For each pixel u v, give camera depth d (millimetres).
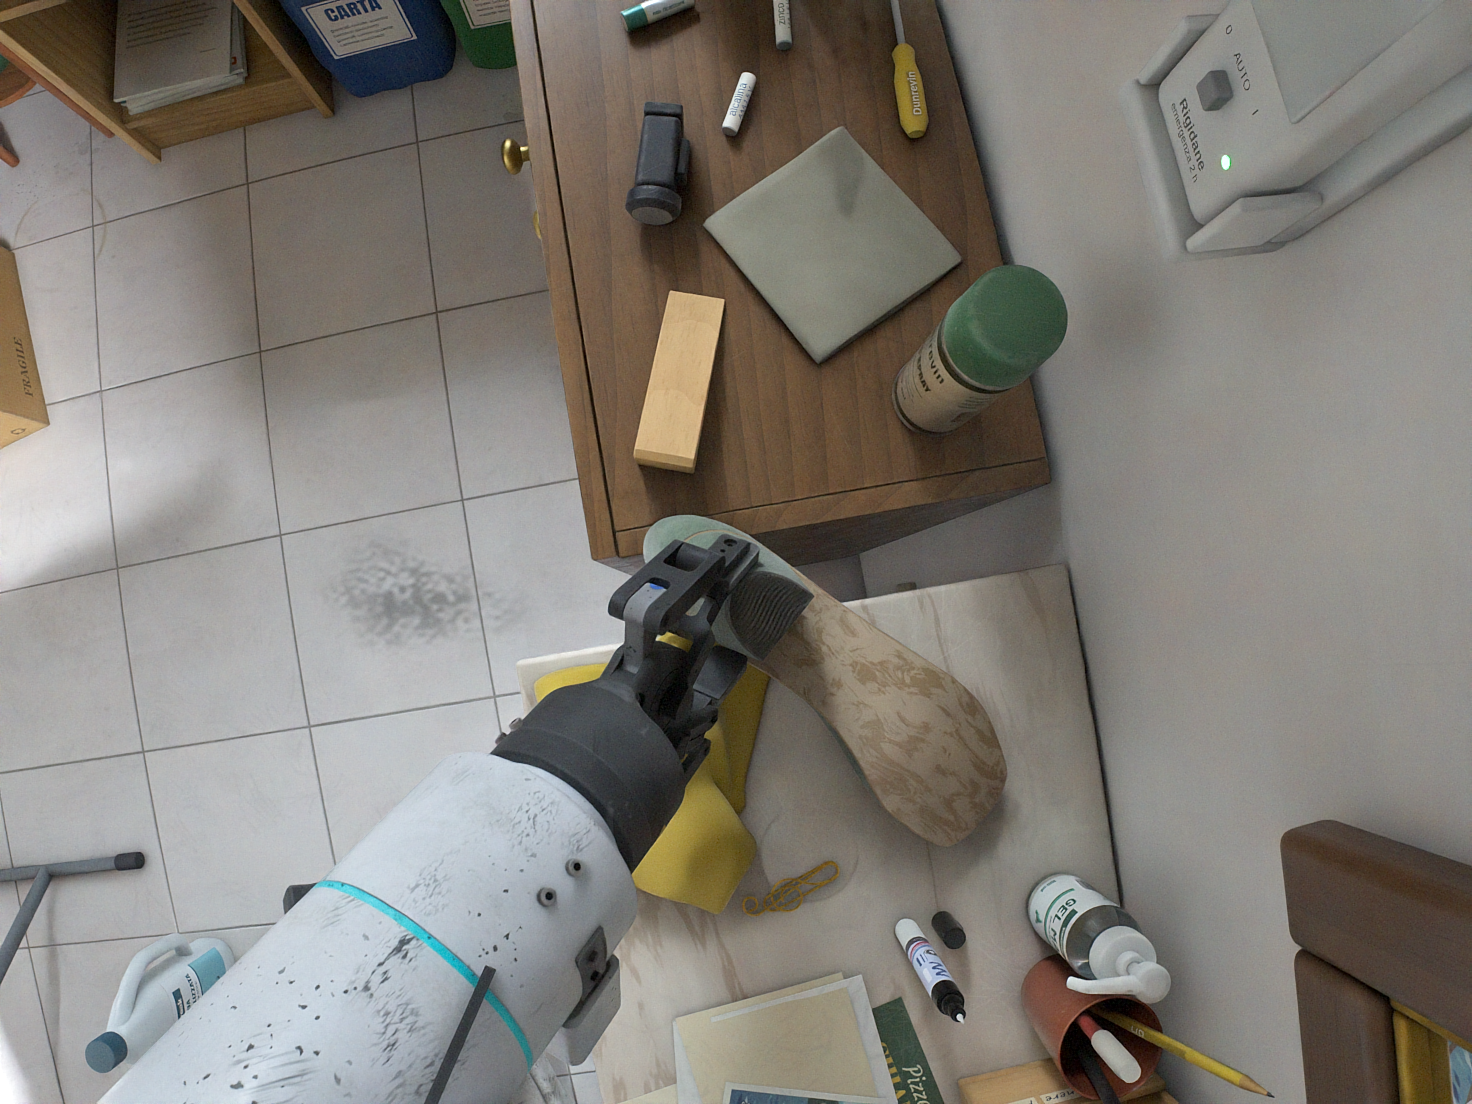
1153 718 484
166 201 1393
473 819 295
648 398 528
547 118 561
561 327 553
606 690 366
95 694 1346
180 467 1368
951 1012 421
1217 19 252
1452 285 232
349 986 243
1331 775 328
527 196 1395
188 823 1336
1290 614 344
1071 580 574
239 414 1373
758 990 549
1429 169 230
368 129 1401
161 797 1338
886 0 565
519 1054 269
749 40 562
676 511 545
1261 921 392
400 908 265
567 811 308
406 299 1384
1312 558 324
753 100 560
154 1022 1097
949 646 561
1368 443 282
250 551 1361
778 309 546
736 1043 539
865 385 550
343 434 1372
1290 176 252
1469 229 221
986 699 560
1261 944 394
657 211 530
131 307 1382
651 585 375
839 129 557
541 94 562
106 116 1236
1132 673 504
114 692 1347
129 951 1323
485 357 1380
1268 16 225
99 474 1366
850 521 577
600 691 366
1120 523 489
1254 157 251
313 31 1205
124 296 1383
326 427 1373
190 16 1251
